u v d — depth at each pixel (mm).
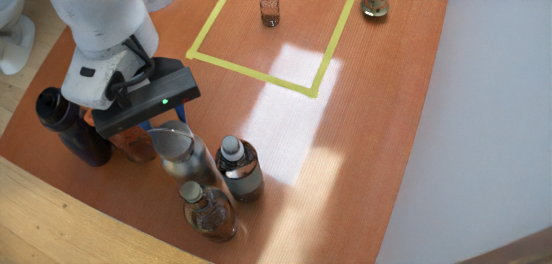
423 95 852
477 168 329
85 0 376
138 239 1515
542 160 203
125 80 459
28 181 1617
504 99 310
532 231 186
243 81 880
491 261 158
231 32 929
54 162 827
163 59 537
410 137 818
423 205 501
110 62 439
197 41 924
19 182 1617
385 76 872
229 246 752
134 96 477
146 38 460
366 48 900
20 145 846
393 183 784
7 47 1722
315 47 905
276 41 915
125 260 1485
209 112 856
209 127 843
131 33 436
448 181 417
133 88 486
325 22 930
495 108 330
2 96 1790
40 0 2014
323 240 749
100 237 1520
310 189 787
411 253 464
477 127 371
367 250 738
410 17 929
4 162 1655
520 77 283
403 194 702
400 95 854
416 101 847
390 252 609
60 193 1593
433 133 612
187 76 483
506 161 264
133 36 435
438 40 903
